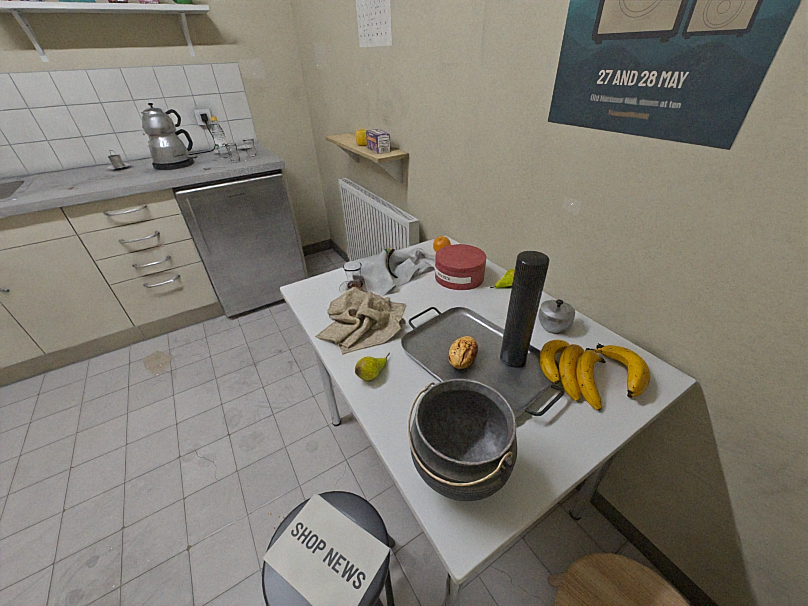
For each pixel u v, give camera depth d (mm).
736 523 874
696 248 754
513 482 648
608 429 731
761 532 831
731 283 722
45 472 1472
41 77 1743
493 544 569
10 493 1405
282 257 2237
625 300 929
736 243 693
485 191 1239
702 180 706
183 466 1475
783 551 804
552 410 773
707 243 734
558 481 647
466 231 1405
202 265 2043
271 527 1275
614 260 919
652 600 731
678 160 729
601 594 742
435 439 693
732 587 939
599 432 726
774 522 800
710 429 853
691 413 879
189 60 2005
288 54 2237
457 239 1473
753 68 596
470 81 1133
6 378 1858
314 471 1440
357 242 2214
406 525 1266
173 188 1814
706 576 995
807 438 699
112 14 1771
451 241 1462
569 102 882
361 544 827
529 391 813
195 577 1159
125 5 1634
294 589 764
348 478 1412
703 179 704
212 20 1975
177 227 1883
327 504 902
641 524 1135
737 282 713
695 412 870
